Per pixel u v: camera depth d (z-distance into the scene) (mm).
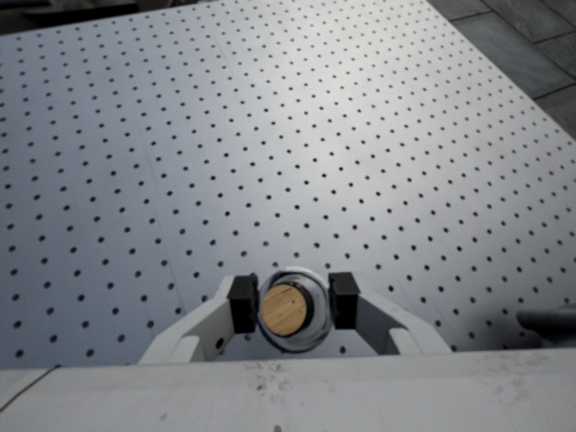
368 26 386
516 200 280
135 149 259
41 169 240
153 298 205
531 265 249
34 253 210
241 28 355
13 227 216
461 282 235
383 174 276
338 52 354
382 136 299
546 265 251
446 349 56
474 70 367
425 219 259
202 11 362
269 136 283
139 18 343
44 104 271
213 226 234
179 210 237
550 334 185
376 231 248
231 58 328
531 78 1551
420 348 57
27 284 200
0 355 180
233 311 82
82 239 218
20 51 298
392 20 399
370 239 244
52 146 251
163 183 247
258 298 97
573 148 321
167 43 328
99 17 723
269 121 291
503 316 226
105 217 228
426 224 256
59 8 712
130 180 245
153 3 734
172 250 222
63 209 227
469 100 340
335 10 395
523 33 1752
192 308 204
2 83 277
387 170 279
